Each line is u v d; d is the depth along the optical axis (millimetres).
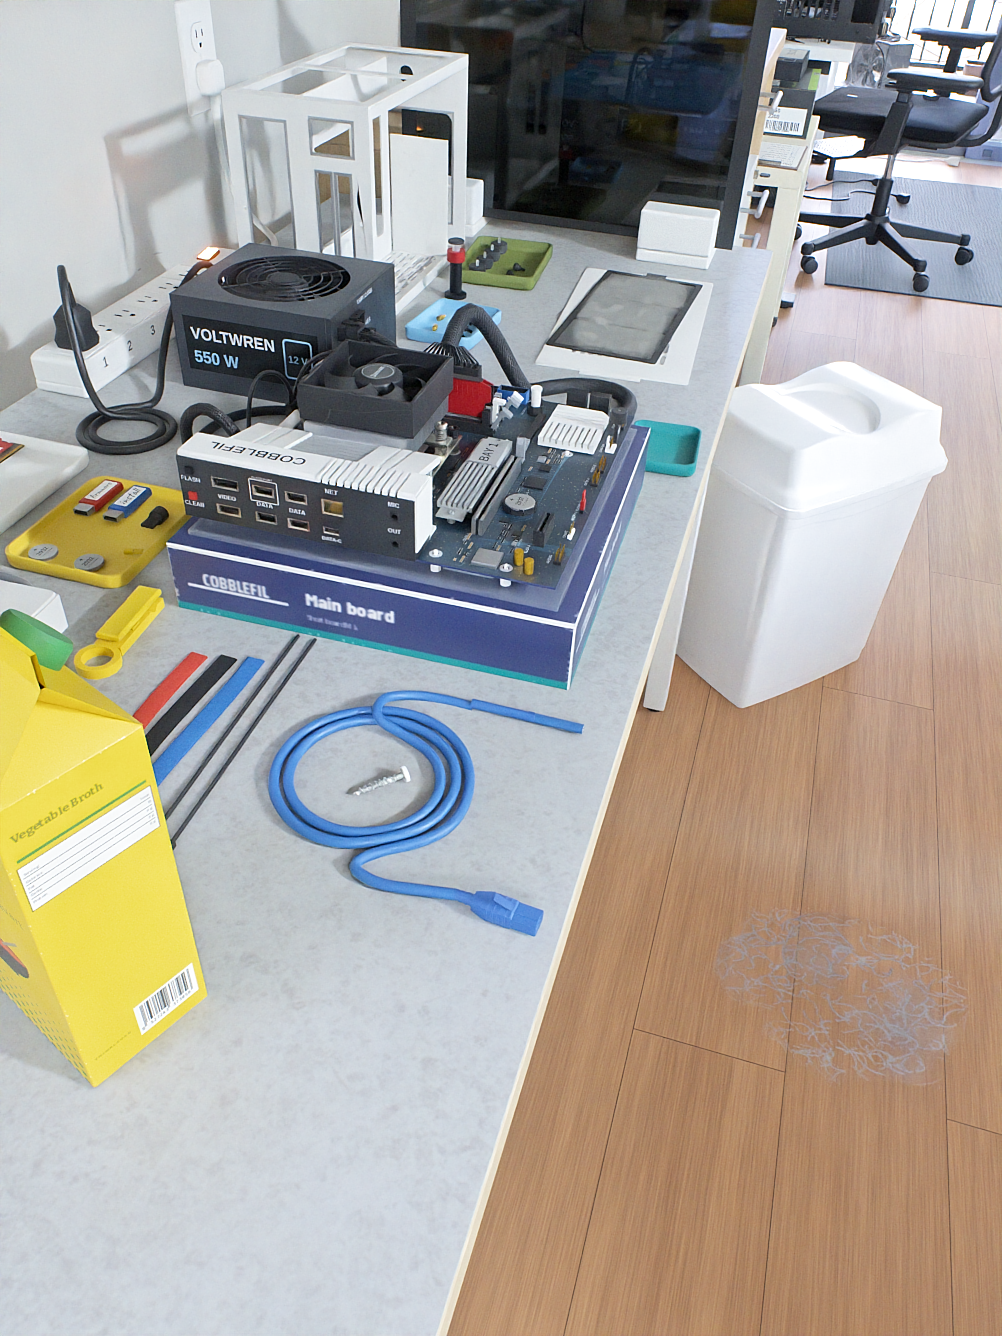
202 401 948
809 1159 1202
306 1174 421
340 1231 405
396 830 555
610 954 1406
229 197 1337
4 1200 409
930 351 3058
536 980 495
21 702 336
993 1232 1147
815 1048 1310
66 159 1037
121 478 814
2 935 414
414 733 622
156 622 695
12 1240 398
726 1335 1059
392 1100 447
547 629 632
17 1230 401
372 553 675
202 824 561
